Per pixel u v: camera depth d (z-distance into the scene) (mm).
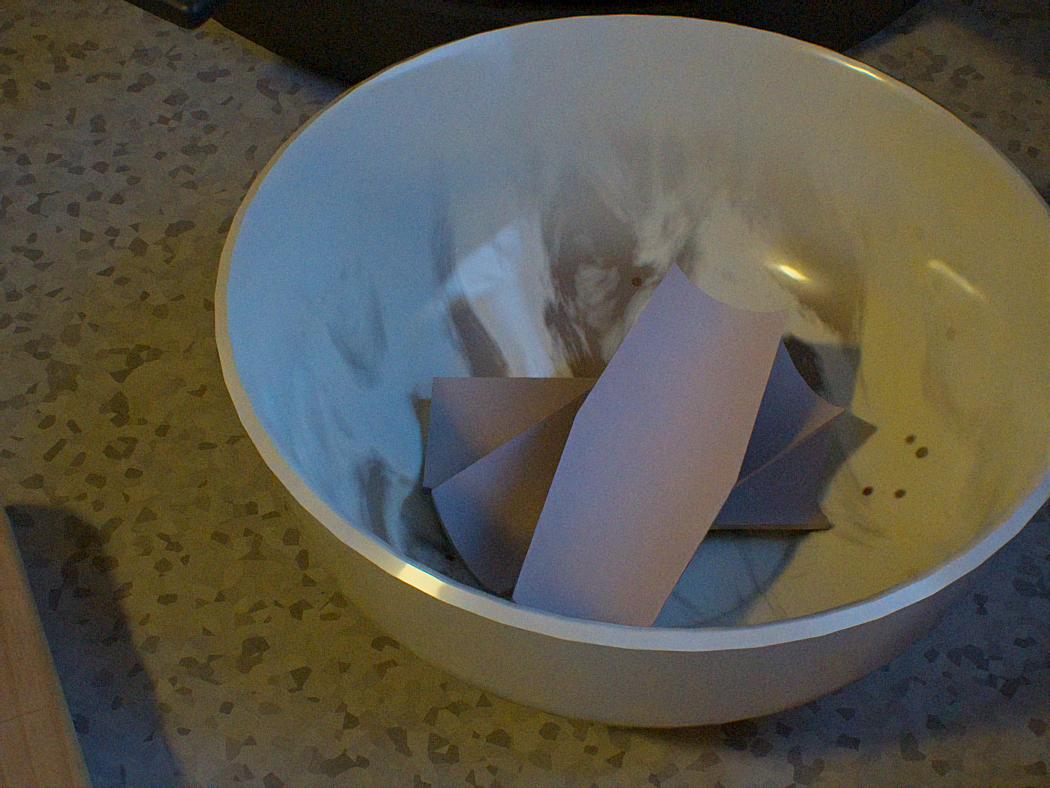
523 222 371
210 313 385
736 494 352
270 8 418
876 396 357
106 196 403
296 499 295
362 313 357
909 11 442
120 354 379
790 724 335
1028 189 335
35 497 358
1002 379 338
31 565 350
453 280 367
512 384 353
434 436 353
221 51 429
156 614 344
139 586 348
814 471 355
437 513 337
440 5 404
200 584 348
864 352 362
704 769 329
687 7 405
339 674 338
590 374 369
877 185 358
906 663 342
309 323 345
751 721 335
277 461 298
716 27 358
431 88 353
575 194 372
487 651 294
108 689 335
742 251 372
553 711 306
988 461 335
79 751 311
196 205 402
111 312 385
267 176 333
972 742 334
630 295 373
